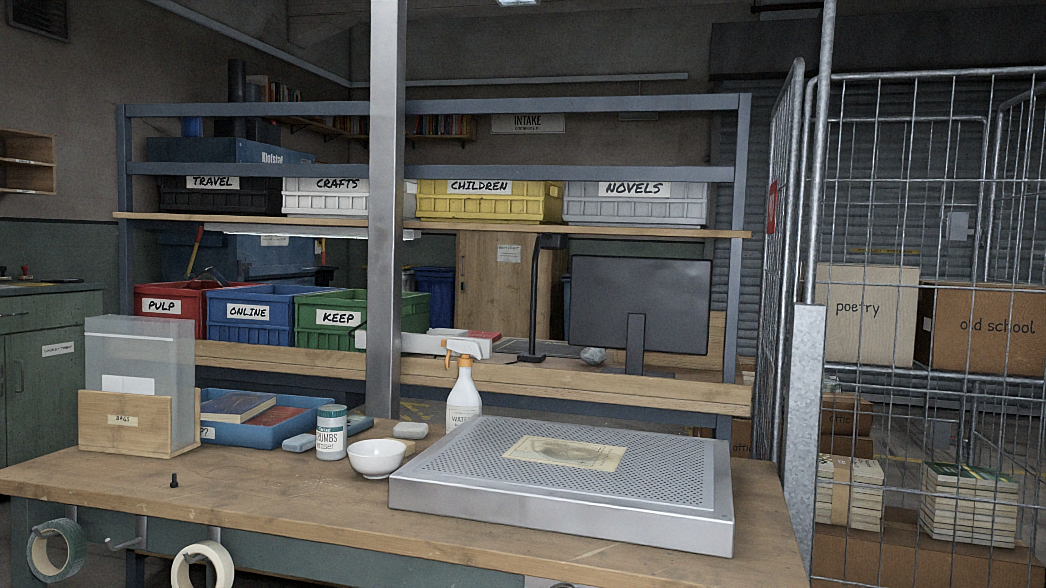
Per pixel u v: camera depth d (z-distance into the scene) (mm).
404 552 1073
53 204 3834
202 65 4854
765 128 5746
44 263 3801
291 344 2176
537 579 1041
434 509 1154
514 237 5763
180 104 2162
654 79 5967
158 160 4338
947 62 5114
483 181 1957
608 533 1079
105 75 4110
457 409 1595
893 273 1816
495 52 6358
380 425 1680
